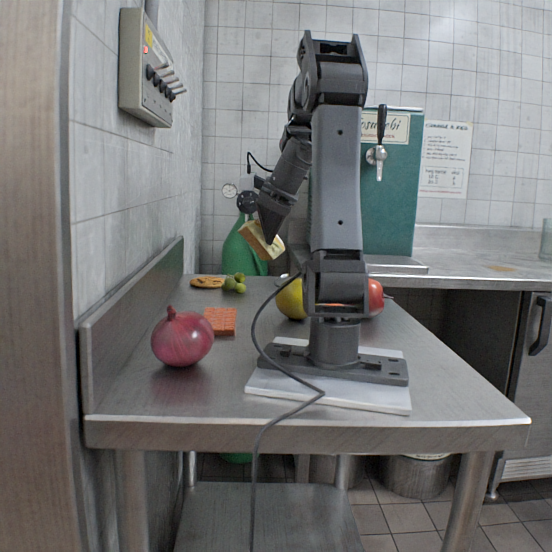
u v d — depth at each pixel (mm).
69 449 447
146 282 759
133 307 674
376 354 684
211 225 1886
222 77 1791
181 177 1273
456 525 567
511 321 1468
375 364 602
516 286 1339
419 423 512
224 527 1128
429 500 1577
